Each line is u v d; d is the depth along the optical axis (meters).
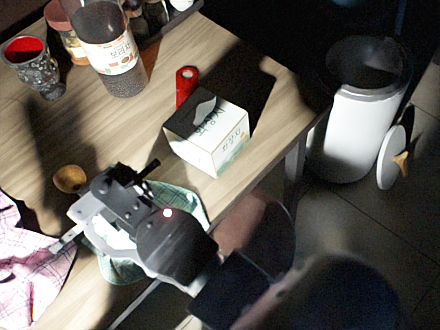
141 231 0.355
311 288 0.157
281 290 0.167
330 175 1.530
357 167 1.473
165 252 0.357
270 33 1.769
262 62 0.880
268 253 0.988
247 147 0.789
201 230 0.368
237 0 1.418
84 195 0.358
